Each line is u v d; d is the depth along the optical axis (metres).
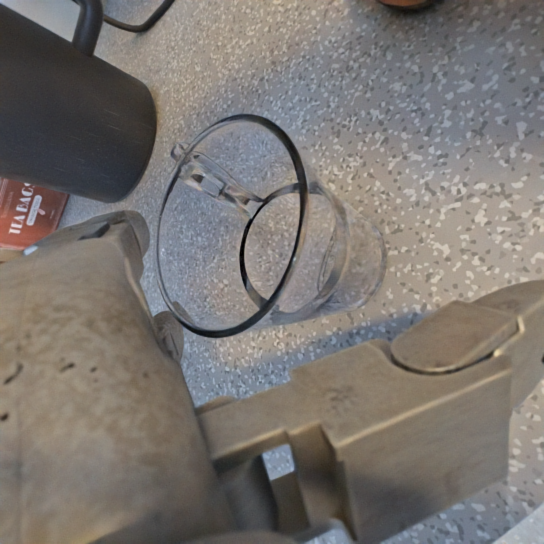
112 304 0.062
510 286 0.090
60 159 0.297
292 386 0.069
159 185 0.330
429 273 0.167
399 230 0.178
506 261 0.148
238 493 0.057
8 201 0.436
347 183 0.200
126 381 0.050
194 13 0.320
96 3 0.283
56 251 0.081
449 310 0.081
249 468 0.058
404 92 0.184
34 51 0.263
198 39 0.312
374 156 0.191
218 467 0.058
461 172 0.162
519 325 0.075
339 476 0.061
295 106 0.231
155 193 0.333
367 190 0.192
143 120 0.328
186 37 0.325
